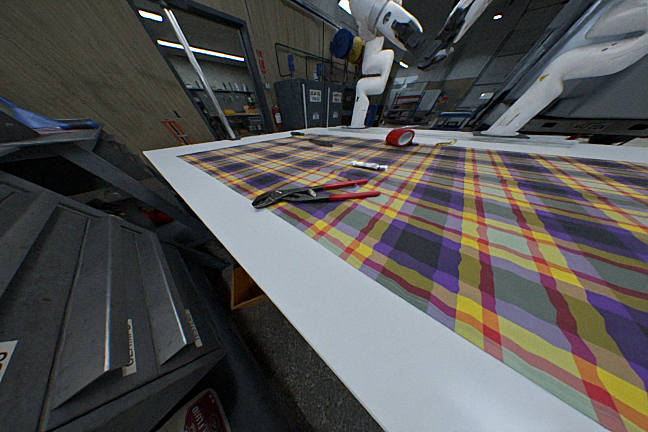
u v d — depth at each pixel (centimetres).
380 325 10.4
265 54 213.2
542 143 54.2
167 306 25.2
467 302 11.4
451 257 14.8
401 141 58.0
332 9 246.1
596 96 137.8
